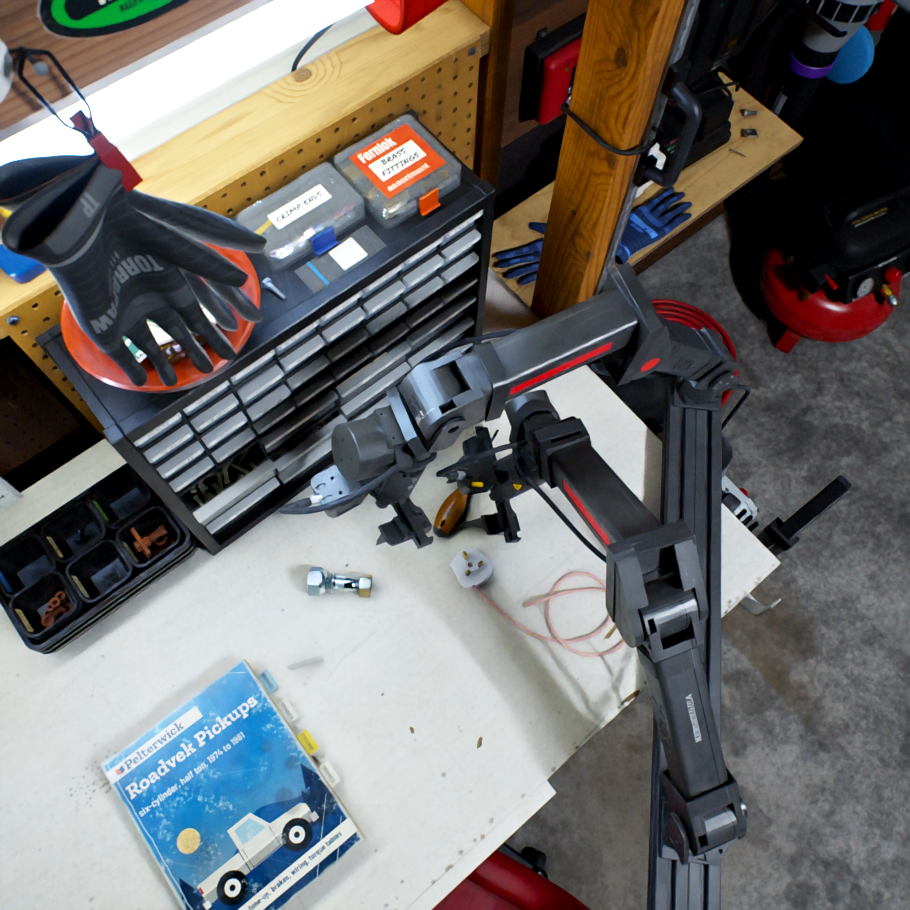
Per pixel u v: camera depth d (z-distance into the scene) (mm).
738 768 1919
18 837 1023
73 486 1208
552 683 1112
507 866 1435
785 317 2250
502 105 1121
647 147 929
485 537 1191
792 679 2002
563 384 1293
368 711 1092
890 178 2315
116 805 1040
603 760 1919
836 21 1604
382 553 1178
